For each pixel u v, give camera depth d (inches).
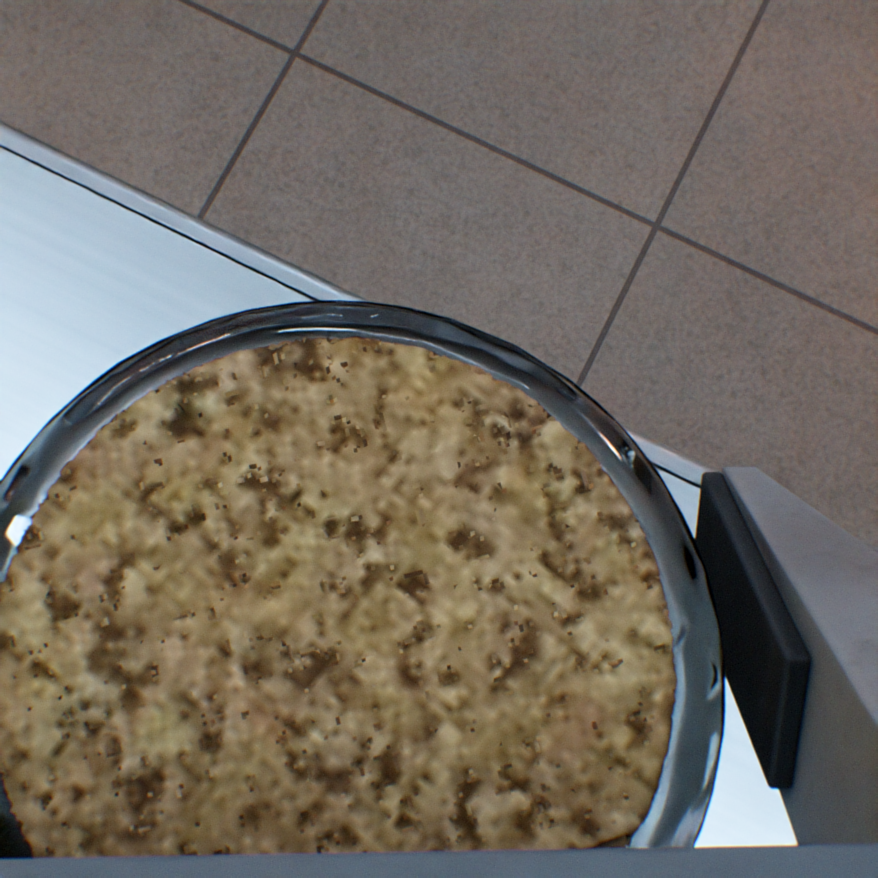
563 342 44.91
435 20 47.19
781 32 47.82
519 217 45.78
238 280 9.49
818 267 45.97
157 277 9.47
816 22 47.98
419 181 45.86
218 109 46.03
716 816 8.88
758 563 5.30
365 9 47.14
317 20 46.95
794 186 46.57
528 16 47.42
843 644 4.64
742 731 9.01
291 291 9.50
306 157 45.83
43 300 9.38
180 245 9.52
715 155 46.66
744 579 5.30
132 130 45.70
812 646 4.80
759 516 5.50
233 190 45.43
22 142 9.63
